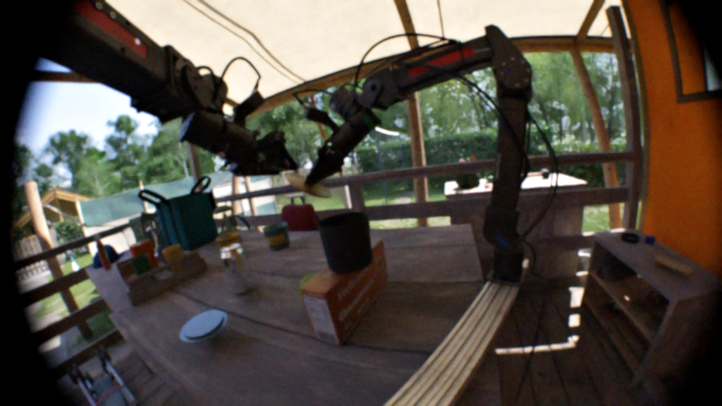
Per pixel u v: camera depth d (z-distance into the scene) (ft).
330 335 1.083
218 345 1.102
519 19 4.119
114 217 6.360
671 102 1.810
